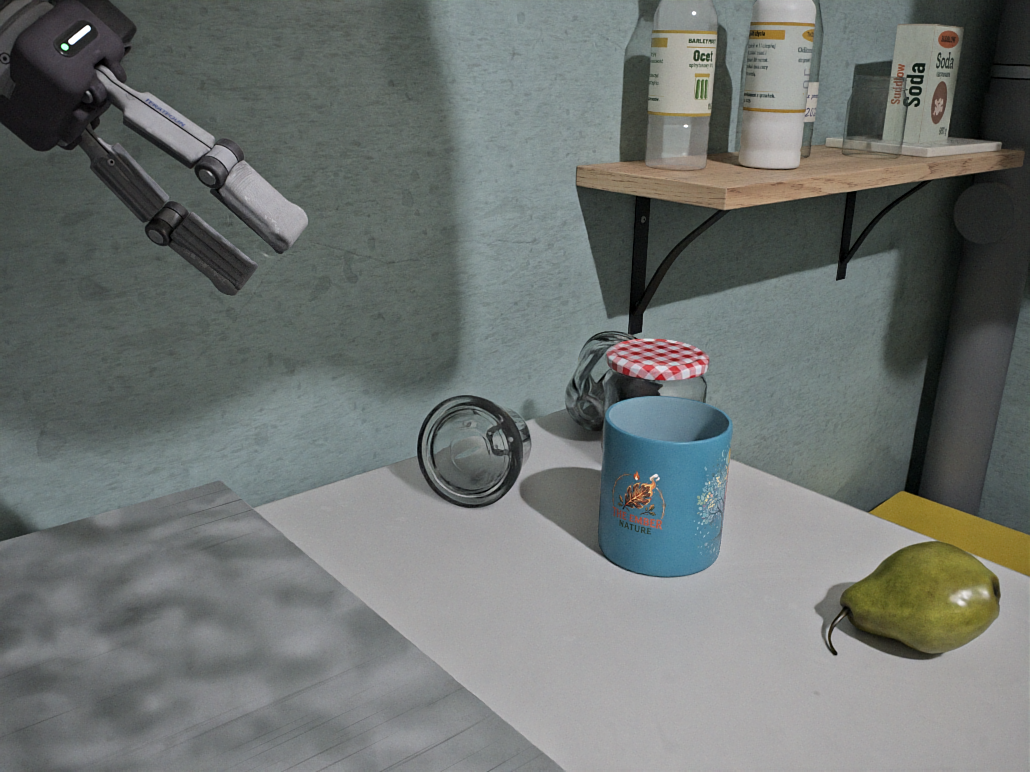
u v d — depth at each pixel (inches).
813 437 59.39
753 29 37.87
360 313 33.94
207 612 22.17
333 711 18.93
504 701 19.87
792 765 18.14
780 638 22.15
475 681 20.49
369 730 18.42
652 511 24.00
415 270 35.06
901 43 47.00
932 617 20.42
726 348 50.13
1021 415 66.43
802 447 58.78
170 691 19.40
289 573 23.91
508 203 37.20
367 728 18.47
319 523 27.20
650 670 20.95
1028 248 60.53
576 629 22.41
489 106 35.26
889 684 20.53
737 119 45.46
